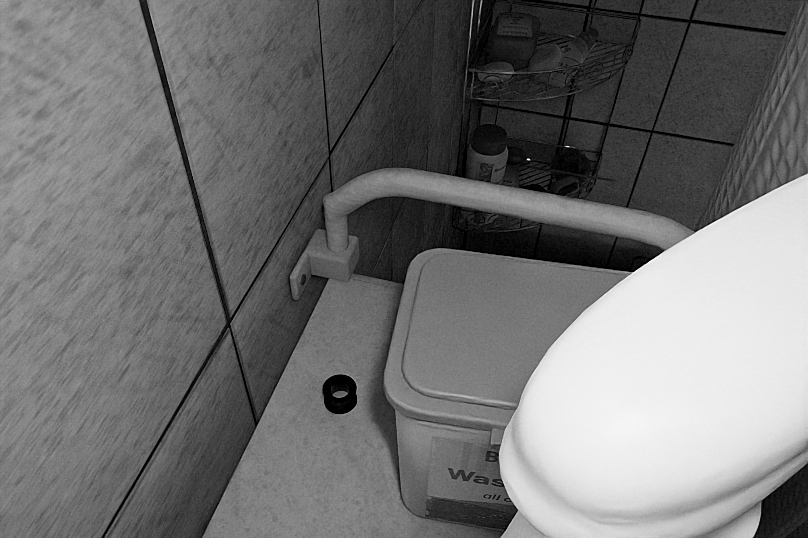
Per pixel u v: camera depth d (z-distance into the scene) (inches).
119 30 8.74
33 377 8.48
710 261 3.36
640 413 2.82
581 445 2.84
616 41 43.62
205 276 12.56
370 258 25.40
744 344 2.99
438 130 34.31
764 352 2.97
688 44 42.50
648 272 3.39
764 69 42.26
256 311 15.36
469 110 42.65
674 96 45.12
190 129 10.95
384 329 16.62
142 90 9.49
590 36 41.36
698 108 45.23
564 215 14.36
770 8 39.73
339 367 15.81
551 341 10.54
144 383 11.18
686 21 41.60
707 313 3.11
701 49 42.49
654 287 3.27
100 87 8.60
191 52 10.49
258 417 16.95
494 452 10.58
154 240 10.59
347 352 16.12
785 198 3.74
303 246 17.61
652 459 2.76
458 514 12.61
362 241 23.64
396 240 29.59
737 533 4.20
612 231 14.27
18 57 7.22
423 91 28.47
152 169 10.13
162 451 12.27
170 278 11.31
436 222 40.31
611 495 2.80
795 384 2.91
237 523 13.20
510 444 3.27
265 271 15.40
